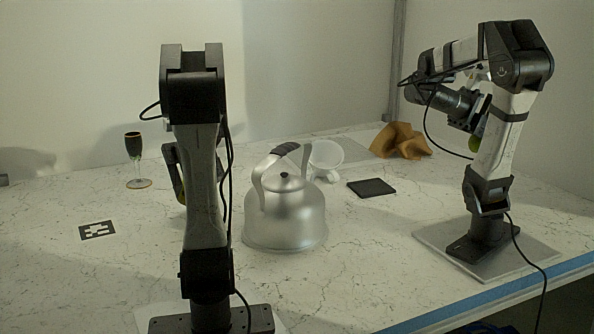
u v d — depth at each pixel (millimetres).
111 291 937
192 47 1517
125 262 1028
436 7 1650
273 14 1599
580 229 1146
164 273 991
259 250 1065
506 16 1413
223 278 790
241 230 1142
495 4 1439
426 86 1163
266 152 1619
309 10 1650
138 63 1462
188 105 701
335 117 1834
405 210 1237
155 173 1461
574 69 1260
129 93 1478
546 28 1309
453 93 1154
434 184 1381
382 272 991
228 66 1587
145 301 909
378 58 1835
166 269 1004
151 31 1449
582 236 1117
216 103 705
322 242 1093
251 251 1065
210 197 747
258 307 861
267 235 1053
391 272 991
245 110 1663
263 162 1012
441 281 962
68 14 1340
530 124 1404
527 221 1182
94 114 1453
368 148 1581
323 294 926
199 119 706
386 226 1163
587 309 2328
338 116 1838
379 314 873
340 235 1125
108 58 1420
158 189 1358
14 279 974
